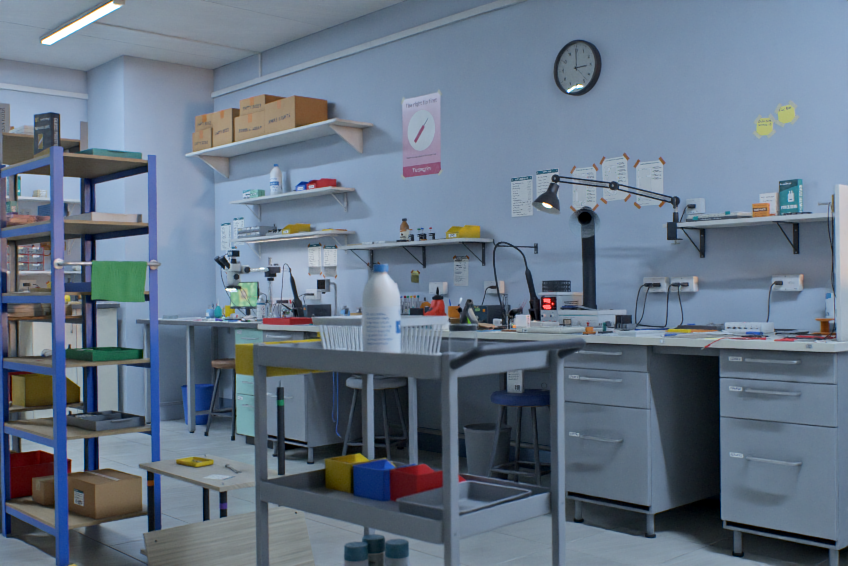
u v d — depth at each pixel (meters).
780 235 3.988
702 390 3.819
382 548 2.470
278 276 6.793
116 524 3.922
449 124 5.474
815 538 3.141
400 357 1.952
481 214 5.290
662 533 3.668
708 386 3.851
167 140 7.175
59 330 3.319
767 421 3.201
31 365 3.495
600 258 4.686
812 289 3.887
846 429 3.081
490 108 5.232
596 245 4.704
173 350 7.192
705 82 4.244
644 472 3.568
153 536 2.750
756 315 4.073
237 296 6.820
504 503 2.079
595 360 3.734
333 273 6.307
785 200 3.909
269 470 3.170
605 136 4.657
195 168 7.335
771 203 3.937
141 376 7.011
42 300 3.407
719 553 3.378
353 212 6.144
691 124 4.300
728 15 4.156
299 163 6.589
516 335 4.009
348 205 6.182
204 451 5.716
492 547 3.510
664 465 3.627
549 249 4.928
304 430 5.205
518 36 5.073
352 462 2.499
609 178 4.641
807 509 3.095
